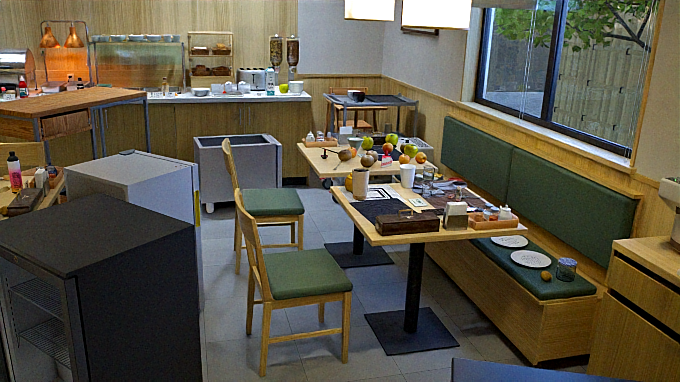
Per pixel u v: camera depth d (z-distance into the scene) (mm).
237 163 4559
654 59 2431
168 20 5261
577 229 2869
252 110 5025
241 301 3295
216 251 3940
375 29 5775
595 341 2229
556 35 3244
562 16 3207
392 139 3916
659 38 2398
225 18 5382
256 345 2877
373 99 4991
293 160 5265
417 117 4889
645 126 2504
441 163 4621
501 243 3074
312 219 4583
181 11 5265
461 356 2841
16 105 3635
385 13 3345
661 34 2386
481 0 3818
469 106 4045
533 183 3229
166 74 5388
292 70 5419
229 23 5405
